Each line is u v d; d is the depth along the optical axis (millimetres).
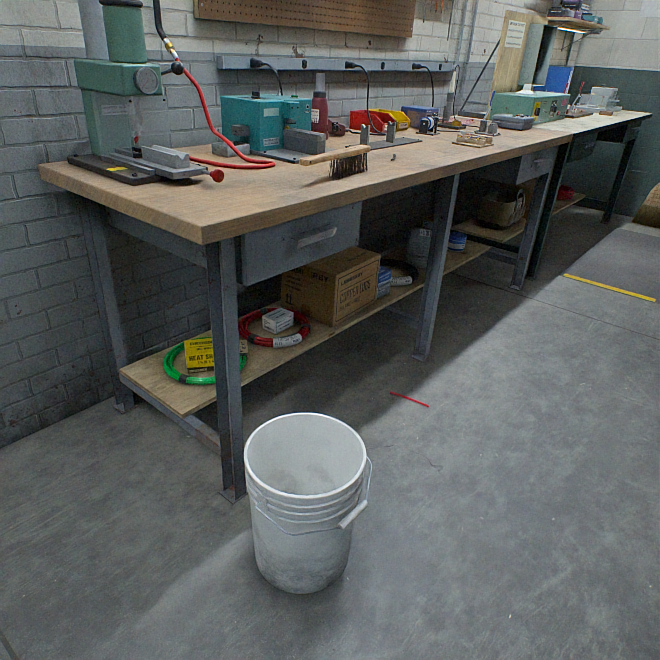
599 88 4086
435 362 2321
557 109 3167
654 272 3435
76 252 1674
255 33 1907
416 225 3369
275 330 2065
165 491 1583
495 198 3715
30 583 1298
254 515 1251
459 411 2012
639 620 1293
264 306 2485
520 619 1279
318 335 2085
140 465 1673
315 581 1291
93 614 1236
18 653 1151
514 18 2850
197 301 2146
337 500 1152
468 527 1520
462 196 3750
